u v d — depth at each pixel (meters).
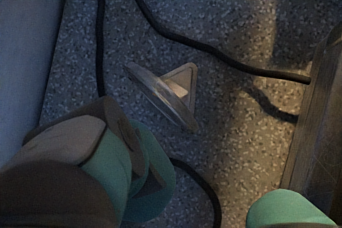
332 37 0.261
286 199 0.147
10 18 0.317
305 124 0.287
